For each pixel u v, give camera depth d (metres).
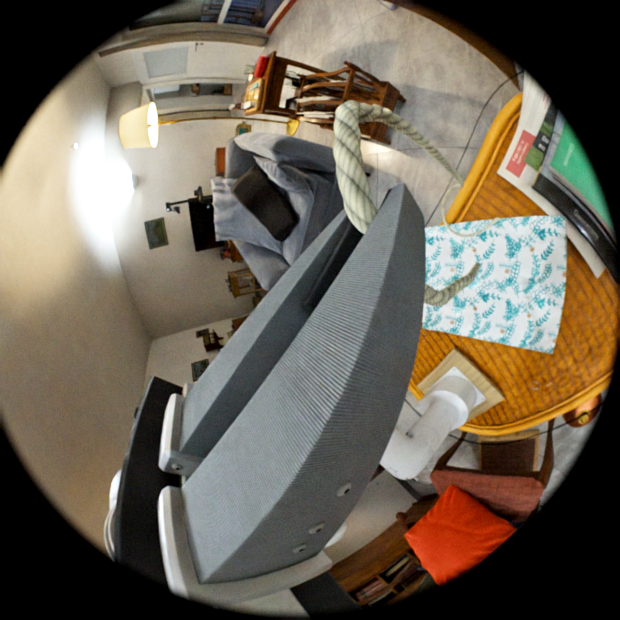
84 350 1.061
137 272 2.580
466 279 0.073
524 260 0.165
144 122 0.637
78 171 0.866
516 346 0.195
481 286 0.262
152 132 0.896
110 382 1.346
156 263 2.730
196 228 2.698
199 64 1.065
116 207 1.919
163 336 3.304
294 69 0.920
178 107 2.229
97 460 0.552
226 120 2.170
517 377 0.194
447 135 0.434
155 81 1.039
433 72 0.263
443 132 0.441
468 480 0.283
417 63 0.278
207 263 3.259
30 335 0.381
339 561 0.429
